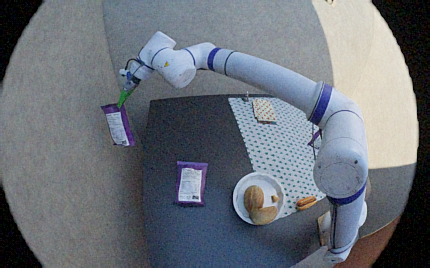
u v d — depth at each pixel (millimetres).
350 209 182
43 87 225
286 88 349
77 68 436
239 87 1215
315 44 864
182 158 819
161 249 508
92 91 613
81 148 507
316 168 215
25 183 110
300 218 604
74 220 318
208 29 788
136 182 1232
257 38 863
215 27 781
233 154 851
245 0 619
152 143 866
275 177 766
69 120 421
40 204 156
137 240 872
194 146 871
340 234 220
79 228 326
